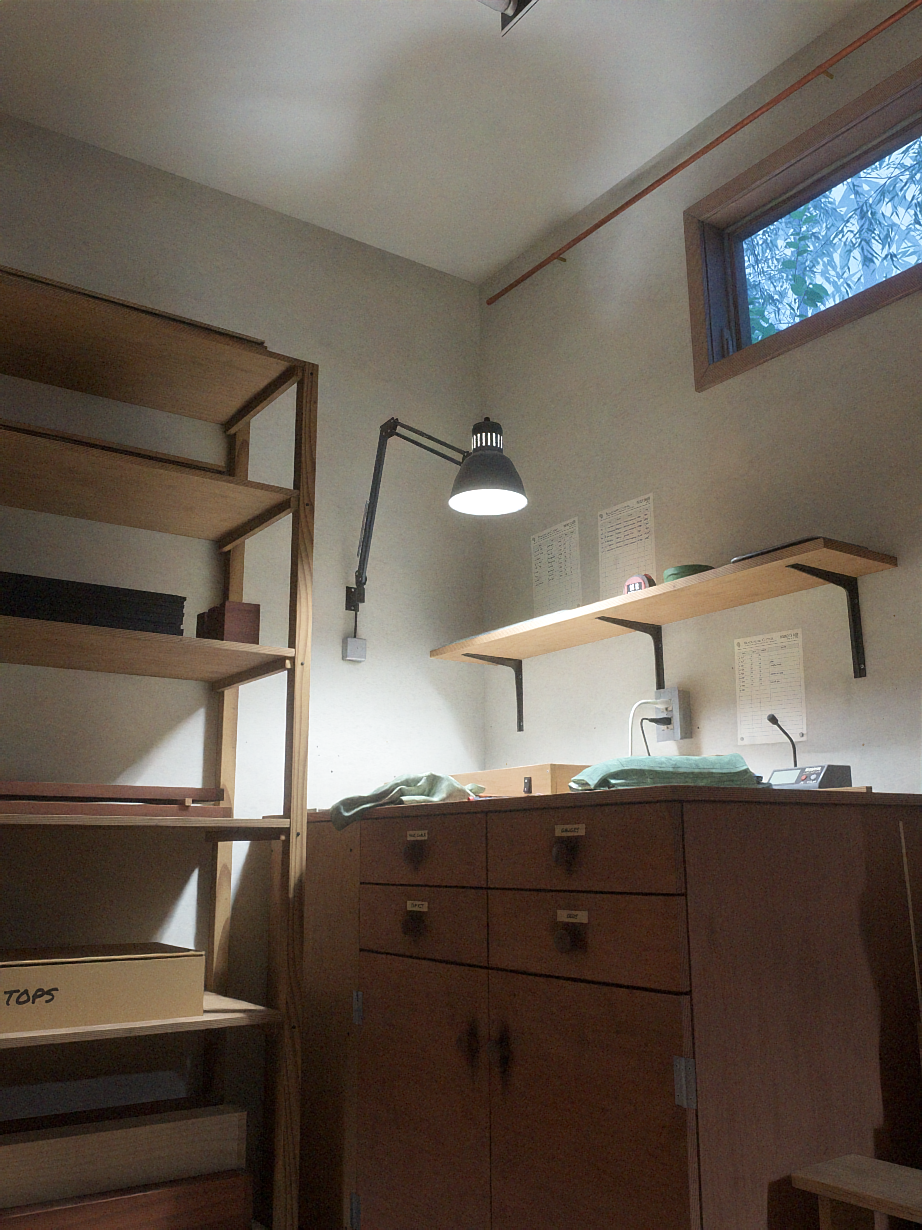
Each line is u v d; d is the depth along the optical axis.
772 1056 1.420
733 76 2.310
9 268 1.974
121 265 2.500
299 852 2.036
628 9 2.121
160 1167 1.864
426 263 3.055
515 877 1.654
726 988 1.394
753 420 2.212
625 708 2.421
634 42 2.211
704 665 2.239
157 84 2.319
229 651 2.054
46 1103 2.053
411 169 2.628
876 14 2.072
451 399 3.022
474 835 1.758
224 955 2.276
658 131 2.492
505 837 1.688
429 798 1.970
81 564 2.307
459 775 2.334
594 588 2.563
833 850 1.581
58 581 1.910
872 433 1.965
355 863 2.074
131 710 2.309
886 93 2.011
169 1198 1.815
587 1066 1.468
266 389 2.369
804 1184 1.322
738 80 2.323
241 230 2.717
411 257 3.023
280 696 2.526
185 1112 1.963
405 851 1.876
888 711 1.865
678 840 1.397
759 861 1.480
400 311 2.975
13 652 2.048
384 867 1.979
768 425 2.176
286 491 2.176
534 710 2.694
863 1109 1.509
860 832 1.629
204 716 2.405
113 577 2.343
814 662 2.009
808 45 2.211
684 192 2.475
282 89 2.342
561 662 2.630
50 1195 1.752
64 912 2.145
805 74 2.209
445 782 1.994
